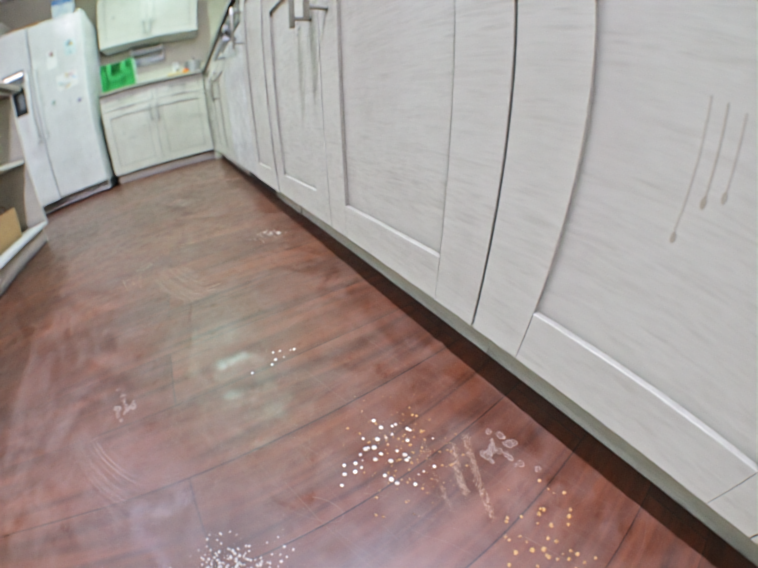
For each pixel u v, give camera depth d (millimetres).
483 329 349
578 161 190
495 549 216
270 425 350
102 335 472
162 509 231
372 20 311
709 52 76
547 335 269
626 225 179
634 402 198
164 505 236
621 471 259
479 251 314
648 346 185
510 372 420
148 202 1358
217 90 1559
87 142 1633
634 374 200
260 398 386
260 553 213
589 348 232
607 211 189
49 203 1633
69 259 803
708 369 138
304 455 318
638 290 184
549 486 267
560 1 135
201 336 489
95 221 1191
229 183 1513
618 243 189
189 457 297
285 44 549
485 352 457
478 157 269
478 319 351
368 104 393
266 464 304
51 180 1534
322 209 652
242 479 284
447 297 388
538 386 379
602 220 195
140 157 2107
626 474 253
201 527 225
